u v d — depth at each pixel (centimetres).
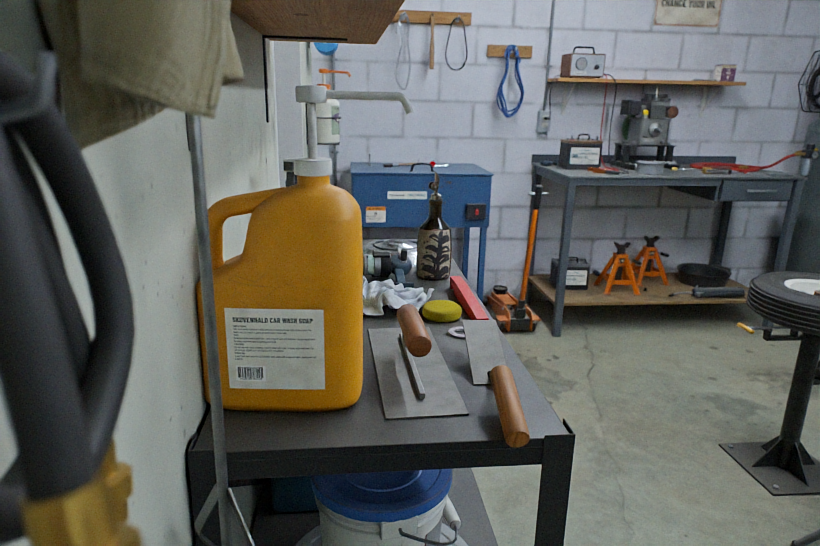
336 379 69.3
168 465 57.2
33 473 16.9
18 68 21.5
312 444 64.6
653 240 358.9
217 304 66.4
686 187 342.4
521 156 357.0
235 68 36.4
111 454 28.9
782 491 200.0
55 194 25.9
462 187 306.3
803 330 184.4
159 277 54.9
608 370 287.3
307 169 65.1
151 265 52.6
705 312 370.4
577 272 342.9
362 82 334.7
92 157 40.6
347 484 82.3
